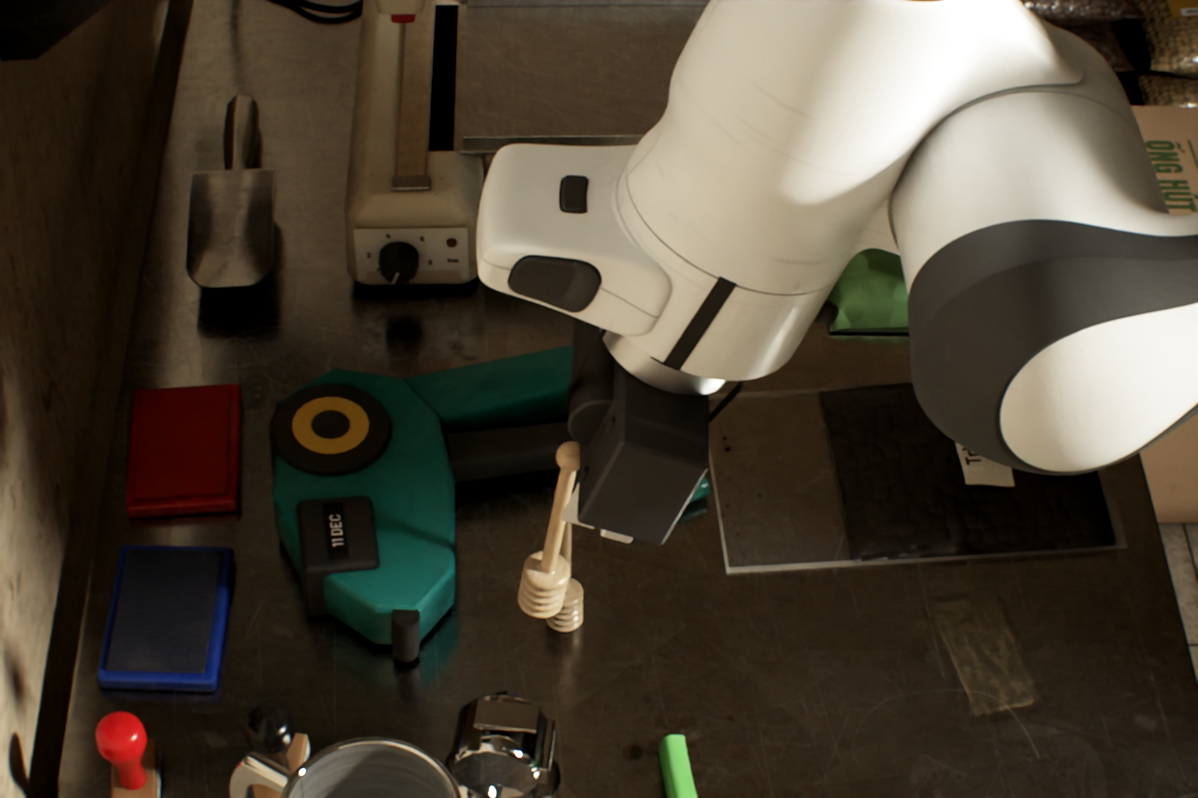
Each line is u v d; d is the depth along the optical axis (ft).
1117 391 2.182
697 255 2.421
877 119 2.276
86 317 4.214
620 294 2.482
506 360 4.135
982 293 2.178
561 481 2.869
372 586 3.716
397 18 4.033
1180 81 8.423
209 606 3.792
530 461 4.009
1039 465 2.270
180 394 4.149
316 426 3.940
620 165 2.578
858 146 2.297
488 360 4.280
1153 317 2.154
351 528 3.785
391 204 4.255
